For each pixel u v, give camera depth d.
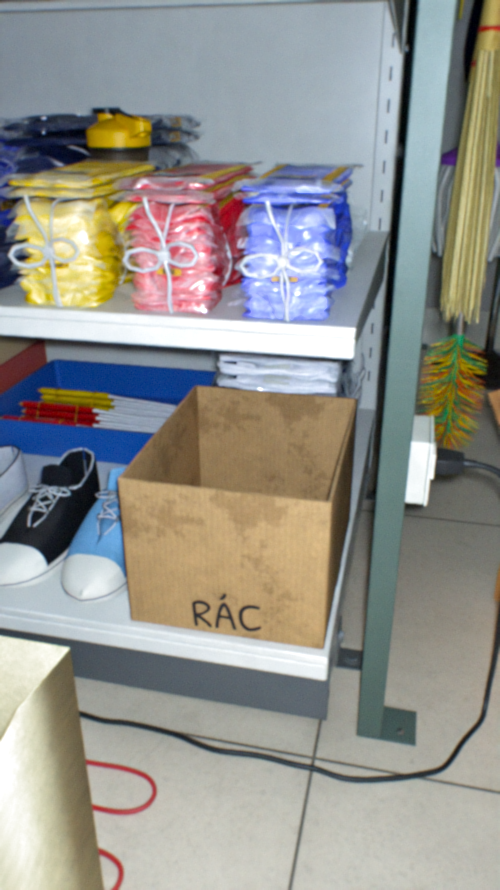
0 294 0.914
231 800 0.823
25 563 0.941
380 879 0.739
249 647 0.851
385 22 1.206
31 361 1.515
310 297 0.778
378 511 0.763
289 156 1.340
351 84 1.266
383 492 0.752
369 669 0.855
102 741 0.899
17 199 1.316
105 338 0.846
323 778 0.849
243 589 0.828
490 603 1.142
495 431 1.731
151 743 0.896
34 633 0.966
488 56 0.775
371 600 0.813
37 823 0.516
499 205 1.140
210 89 1.322
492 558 1.253
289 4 1.236
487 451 1.633
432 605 1.138
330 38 1.244
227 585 0.830
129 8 1.275
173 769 0.861
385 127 1.273
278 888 0.731
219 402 1.066
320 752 0.883
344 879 0.739
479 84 0.776
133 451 1.251
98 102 1.377
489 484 1.494
